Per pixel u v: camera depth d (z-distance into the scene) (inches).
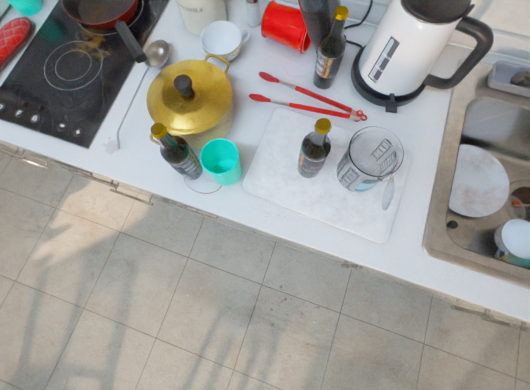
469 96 26.23
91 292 54.91
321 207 23.46
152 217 58.61
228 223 48.00
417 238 22.97
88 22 29.53
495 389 48.71
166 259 56.21
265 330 52.20
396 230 23.19
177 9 30.16
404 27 19.68
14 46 28.55
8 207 60.10
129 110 26.98
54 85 27.72
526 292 21.65
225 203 24.23
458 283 21.95
